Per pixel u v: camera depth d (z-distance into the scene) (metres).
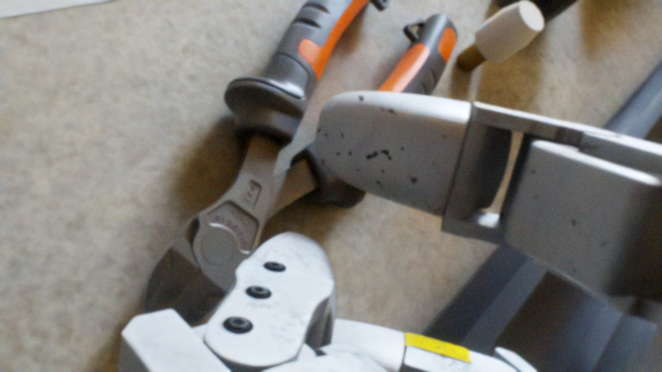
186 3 0.203
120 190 0.167
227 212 0.166
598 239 0.082
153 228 0.169
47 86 0.166
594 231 0.083
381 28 0.255
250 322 0.063
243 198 0.170
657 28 0.424
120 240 0.162
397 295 0.209
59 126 0.164
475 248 0.239
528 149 0.103
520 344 0.224
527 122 0.099
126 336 0.056
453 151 0.102
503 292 0.223
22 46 0.166
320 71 0.201
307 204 0.201
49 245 0.152
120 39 0.184
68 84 0.170
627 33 0.393
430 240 0.227
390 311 0.204
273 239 0.096
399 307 0.207
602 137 0.089
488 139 0.104
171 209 0.174
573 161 0.087
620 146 0.086
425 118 0.104
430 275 0.220
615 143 0.087
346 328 0.127
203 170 0.184
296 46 0.198
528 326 0.229
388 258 0.212
